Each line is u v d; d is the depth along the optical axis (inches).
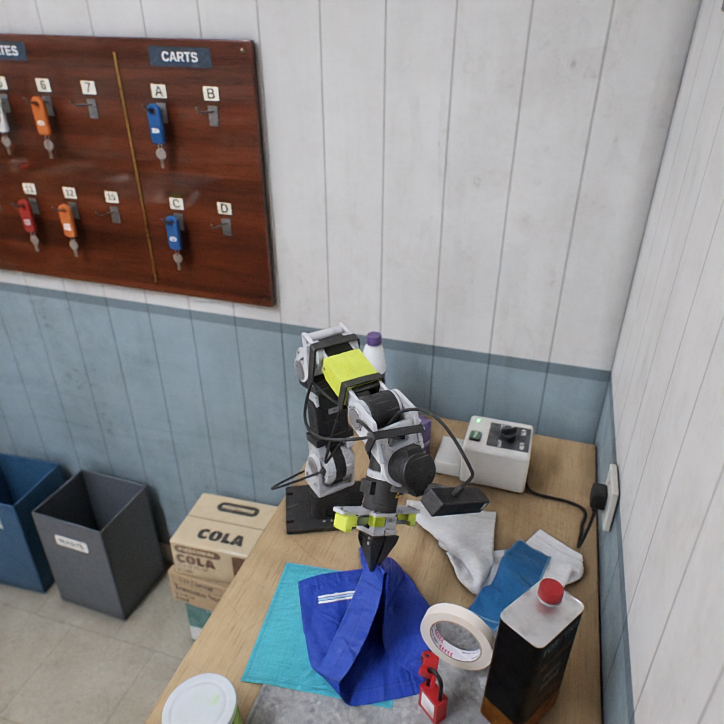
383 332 60.03
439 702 33.66
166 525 85.50
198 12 50.92
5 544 81.00
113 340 71.68
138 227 61.92
